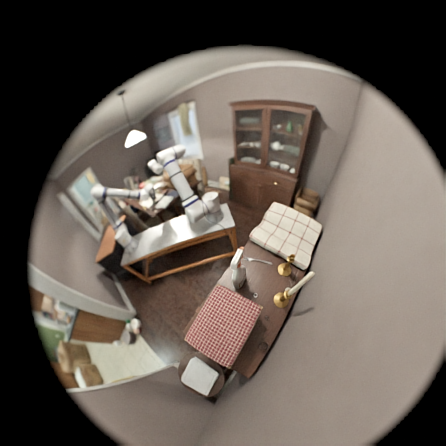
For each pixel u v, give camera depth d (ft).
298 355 1.014
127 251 3.492
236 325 1.483
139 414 0.674
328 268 1.530
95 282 2.943
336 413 0.217
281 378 0.960
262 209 7.483
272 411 0.604
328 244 1.982
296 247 2.636
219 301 1.630
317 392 0.445
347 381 0.328
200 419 1.499
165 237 3.882
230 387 2.576
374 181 0.736
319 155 4.003
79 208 4.173
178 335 4.223
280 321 2.042
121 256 4.032
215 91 2.391
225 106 3.323
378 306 0.429
